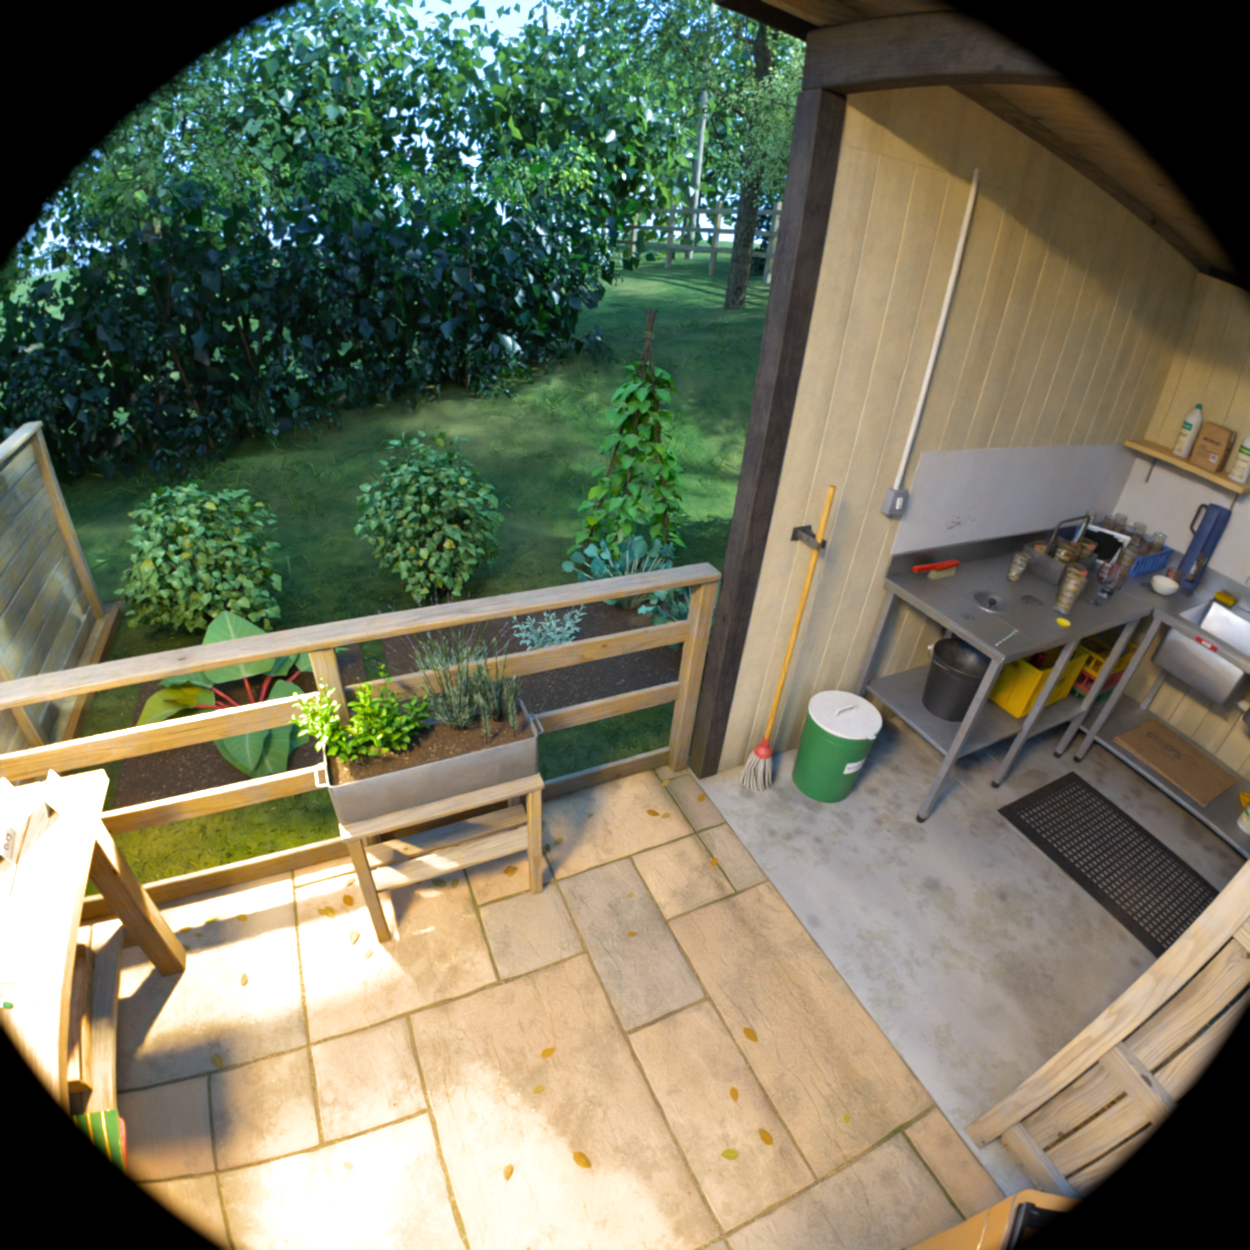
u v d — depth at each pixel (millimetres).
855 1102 1688
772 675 2572
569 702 3221
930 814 2653
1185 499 2735
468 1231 1374
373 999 1866
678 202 17076
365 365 6047
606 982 1976
